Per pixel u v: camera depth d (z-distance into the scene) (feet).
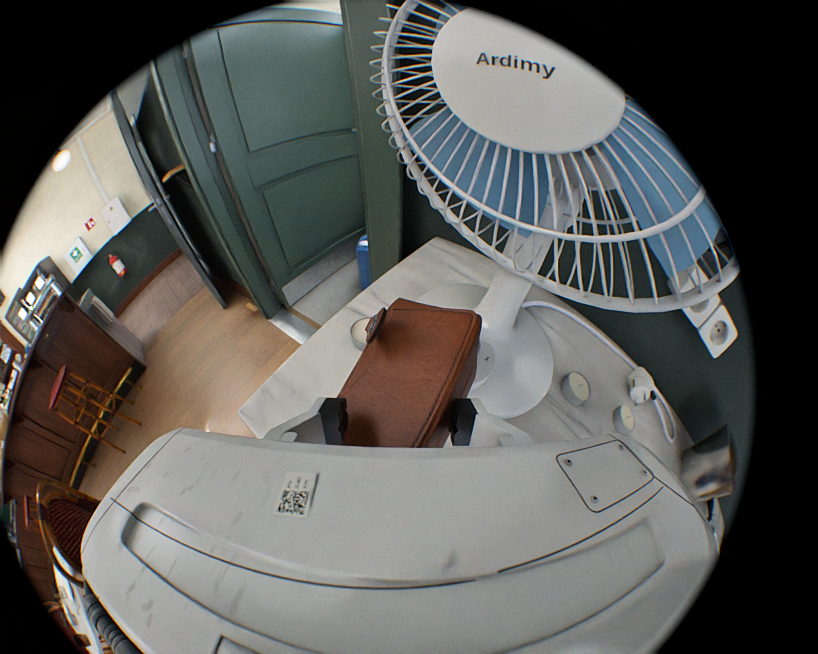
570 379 0.640
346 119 2.460
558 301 0.884
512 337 0.643
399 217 1.028
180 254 8.409
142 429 3.864
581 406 0.635
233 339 4.741
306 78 1.273
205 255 5.436
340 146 2.930
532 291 0.917
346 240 4.977
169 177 1.684
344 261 5.410
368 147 0.731
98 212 2.951
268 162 2.332
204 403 4.031
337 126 2.506
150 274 7.520
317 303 4.965
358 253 4.017
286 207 3.248
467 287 0.842
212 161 1.770
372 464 0.187
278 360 4.324
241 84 0.845
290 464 0.189
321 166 3.085
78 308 2.121
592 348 0.744
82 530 0.695
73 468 2.771
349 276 5.336
